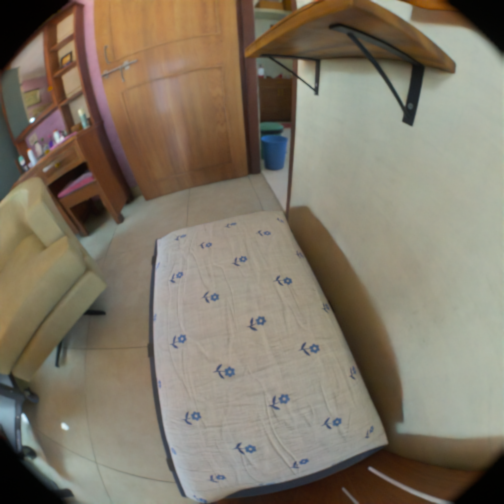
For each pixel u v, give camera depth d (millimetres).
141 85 660
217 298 282
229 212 1138
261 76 2194
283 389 198
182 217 1134
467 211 103
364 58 135
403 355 217
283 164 1473
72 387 434
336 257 408
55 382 414
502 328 60
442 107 84
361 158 246
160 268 343
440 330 149
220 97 895
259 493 138
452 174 109
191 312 268
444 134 99
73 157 644
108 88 571
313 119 335
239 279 304
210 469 132
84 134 640
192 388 200
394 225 219
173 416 176
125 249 981
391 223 224
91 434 312
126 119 787
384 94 147
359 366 356
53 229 414
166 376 214
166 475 282
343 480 147
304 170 461
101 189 895
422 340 180
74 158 654
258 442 155
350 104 215
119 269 884
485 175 71
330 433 161
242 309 269
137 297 775
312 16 55
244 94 942
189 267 326
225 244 358
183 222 1101
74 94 475
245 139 1210
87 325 658
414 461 98
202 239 379
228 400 190
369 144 217
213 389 199
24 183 370
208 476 125
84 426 325
